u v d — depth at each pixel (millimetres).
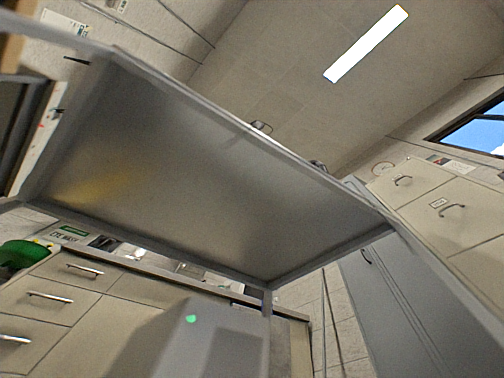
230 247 929
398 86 2267
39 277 833
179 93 536
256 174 717
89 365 709
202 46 1896
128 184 741
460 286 522
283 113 2429
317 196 770
